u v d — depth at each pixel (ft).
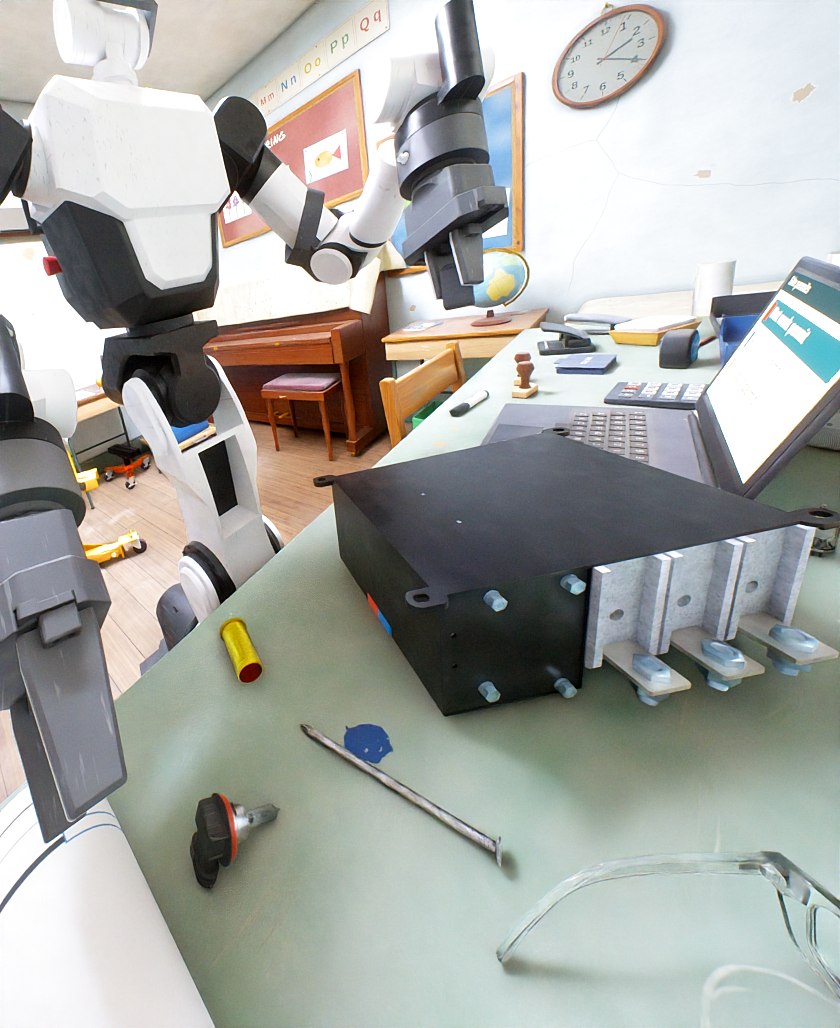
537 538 0.928
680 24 4.336
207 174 1.697
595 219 5.317
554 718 0.891
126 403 2.088
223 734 1.017
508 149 5.695
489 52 1.343
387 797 0.826
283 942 0.676
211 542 2.083
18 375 0.839
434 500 1.151
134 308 1.709
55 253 1.894
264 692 1.098
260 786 0.894
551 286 5.890
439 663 0.885
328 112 7.430
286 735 0.982
